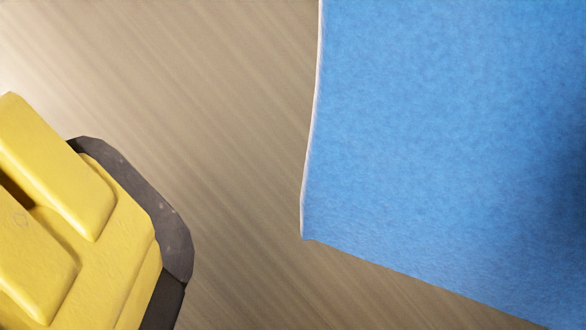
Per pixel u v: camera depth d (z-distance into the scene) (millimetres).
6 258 58
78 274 64
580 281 311
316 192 329
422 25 283
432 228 318
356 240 334
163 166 366
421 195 313
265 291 383
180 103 348
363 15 286
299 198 352
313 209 333
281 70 326
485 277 322
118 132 365
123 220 73
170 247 77
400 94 297
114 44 344
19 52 360
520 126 289
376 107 302
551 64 276
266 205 359
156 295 73
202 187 365
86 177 71
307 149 322
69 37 349
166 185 371
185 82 342
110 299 65
